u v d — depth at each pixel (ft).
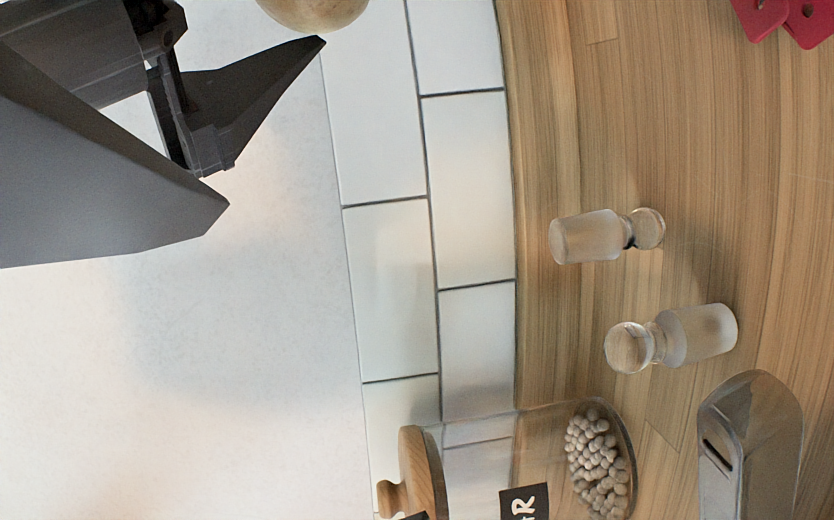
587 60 0.996
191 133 0.732
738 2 0.453
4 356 1.450
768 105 0.515
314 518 1.526
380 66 1.146
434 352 1.321
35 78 0.190
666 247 0.815
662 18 0.705
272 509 1.526
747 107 0.556
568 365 1.257
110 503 1.573
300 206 1.269
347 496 1.494
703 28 0.611
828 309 0.448
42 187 0.211
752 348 0.596
